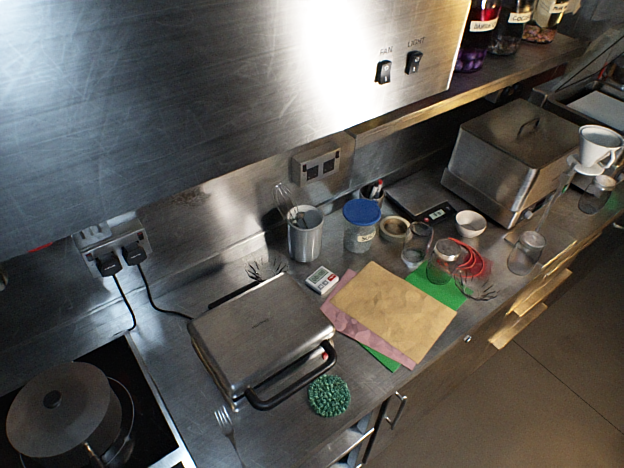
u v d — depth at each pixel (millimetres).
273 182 1239
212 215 1172
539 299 1617
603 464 1767
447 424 1875
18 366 1060
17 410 786
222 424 975
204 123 404
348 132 944
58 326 1076
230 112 414
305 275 1292
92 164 362
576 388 2005
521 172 1308
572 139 1385
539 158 1303
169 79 358
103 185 379
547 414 1915
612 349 2157
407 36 497
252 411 998
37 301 997
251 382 933
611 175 1497
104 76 326
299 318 1042
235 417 987
